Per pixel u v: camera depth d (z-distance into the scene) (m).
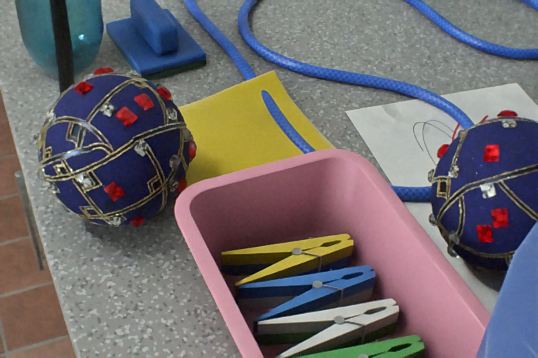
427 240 0.442
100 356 0.445
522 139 0.449
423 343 0.429
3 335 1.541
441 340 0.426
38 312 1.589
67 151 0.462
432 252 0.435
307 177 0.495
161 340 0.455
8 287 1.638
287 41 0.711
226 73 0.668
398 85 0.648
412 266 0.447
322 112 0.630
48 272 1.675
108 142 0.457
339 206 0.507
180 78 0.660
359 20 0.745
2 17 0.733
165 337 0.457
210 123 0.605
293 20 0.740
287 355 0.421
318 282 0.460
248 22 0.734
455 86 0.666
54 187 0.477
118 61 0.678
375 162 0.585
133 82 0.485
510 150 0.445
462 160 0.460
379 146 0.598
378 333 0.452
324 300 0.457
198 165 0.566
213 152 0.579
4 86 0.646
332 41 0.713
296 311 0.450
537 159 0.440
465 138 0.471
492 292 0.490
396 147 0.598
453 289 0.416
